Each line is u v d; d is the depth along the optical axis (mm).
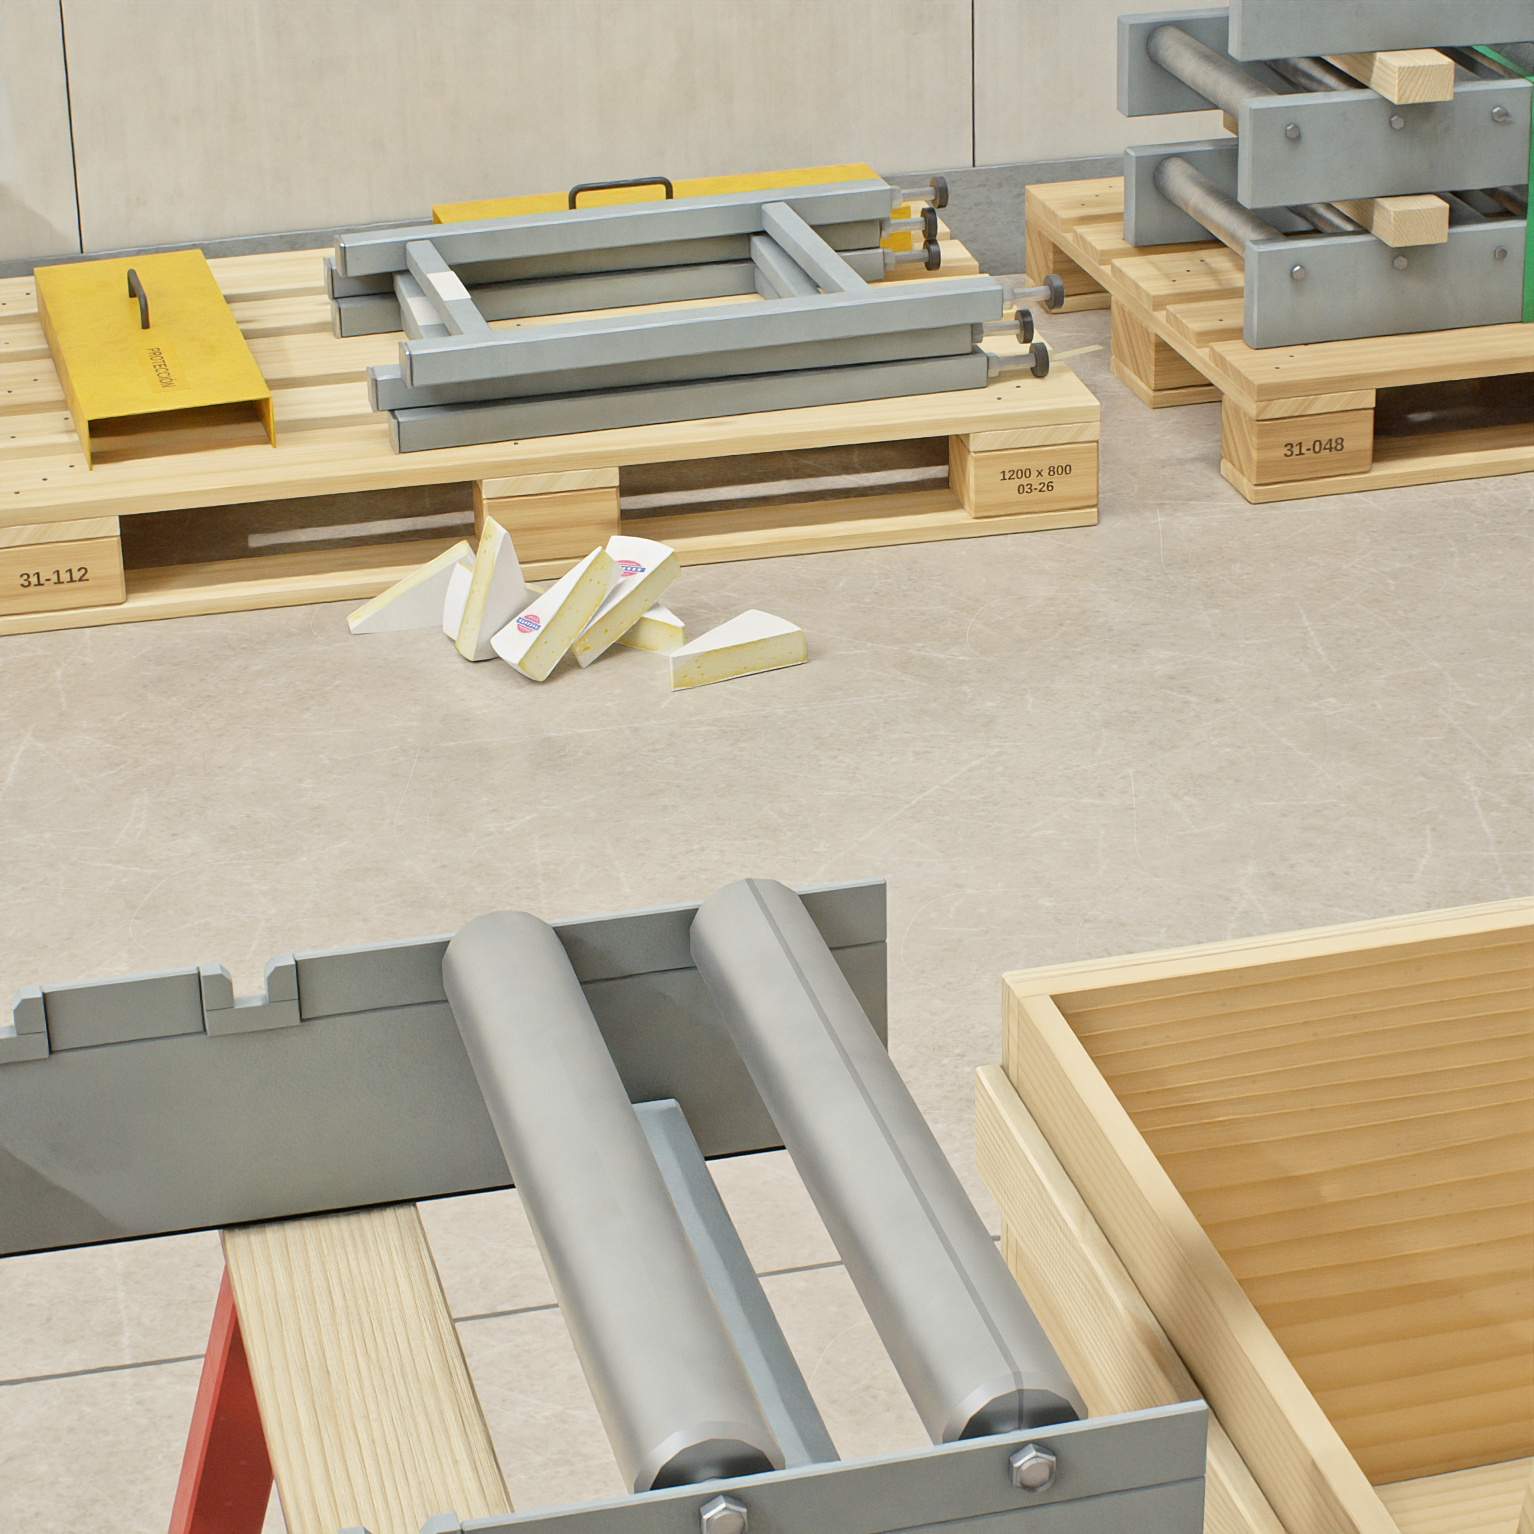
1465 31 4200
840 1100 1367
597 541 4076
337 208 4764
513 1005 1437
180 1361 2742
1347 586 4019
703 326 4048
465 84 4740
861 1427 2652
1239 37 4146
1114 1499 1215
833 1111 1363
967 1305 1241
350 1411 1425
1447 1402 2375
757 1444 1187
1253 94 4245
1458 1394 2375
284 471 3999
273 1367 1453
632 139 4821
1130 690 3788
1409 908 3346
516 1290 2822
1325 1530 1755
